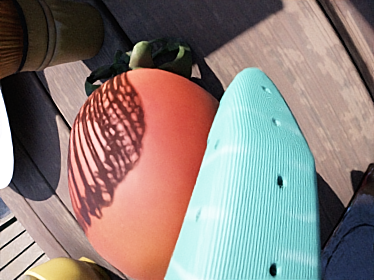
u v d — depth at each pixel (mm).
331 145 82
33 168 179
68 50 86
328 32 69
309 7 68
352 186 85
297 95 81
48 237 230
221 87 91
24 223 248
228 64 86
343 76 72
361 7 62
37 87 137
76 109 129
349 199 87
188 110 51
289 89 81
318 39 71
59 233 211
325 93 76
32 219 229
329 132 81
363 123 75
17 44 64
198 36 86
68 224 192
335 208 91
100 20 98
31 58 73
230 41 83
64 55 87
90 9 94
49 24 73
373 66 67
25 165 184
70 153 54
